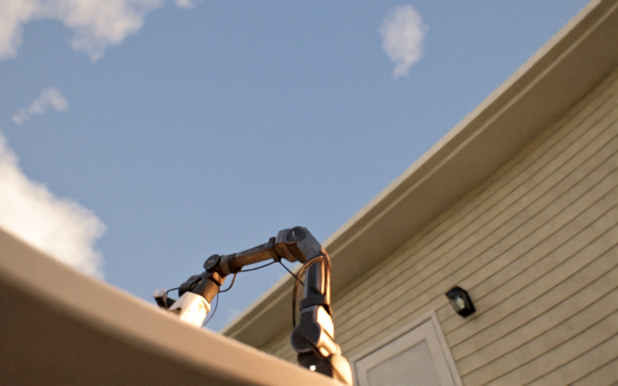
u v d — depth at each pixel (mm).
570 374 1534
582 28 2161
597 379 1408
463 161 2765
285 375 316
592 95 2342
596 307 1615
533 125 2576
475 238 2603
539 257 2068
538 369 1689
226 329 4250
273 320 4014
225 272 841
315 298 587
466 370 2039
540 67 2349
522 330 1900
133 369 261
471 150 2704
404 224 3159
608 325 1510
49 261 228
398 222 3141
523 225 2308
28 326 226
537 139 2609
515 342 1890
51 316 217
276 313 3929
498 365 1894
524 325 1909
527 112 2508
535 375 1682
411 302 2774
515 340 1898
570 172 2194
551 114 2519
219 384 276
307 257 699
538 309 1888
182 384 277
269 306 3877
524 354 1805
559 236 2030
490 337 2042
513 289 2100
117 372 266
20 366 271
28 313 216
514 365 1813
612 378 1346
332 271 3514
